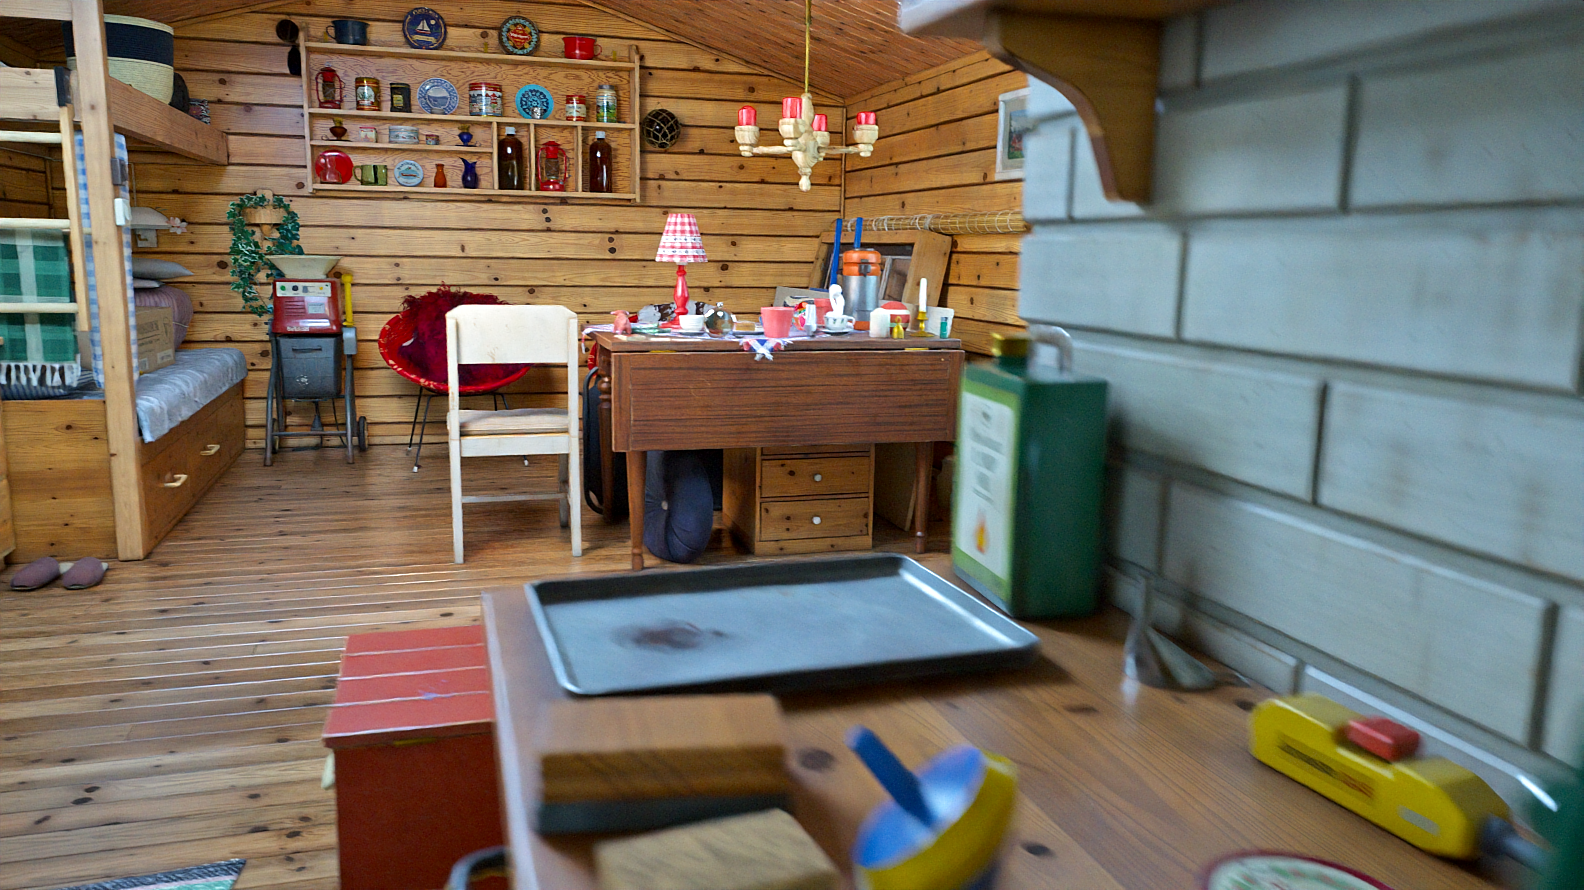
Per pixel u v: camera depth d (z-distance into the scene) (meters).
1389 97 0.542
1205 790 0.508
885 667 0.617
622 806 0.462
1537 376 0.474
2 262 3.477
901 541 4.105
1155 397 0.724
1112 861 0.448
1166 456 0.715
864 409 3.709
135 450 3.663
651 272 6.104
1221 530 0.667
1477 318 0.500
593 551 3.902
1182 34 0.689
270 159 5.505
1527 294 0.477
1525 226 0.484
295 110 5.500
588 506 4.568
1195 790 0.508
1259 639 0.647
